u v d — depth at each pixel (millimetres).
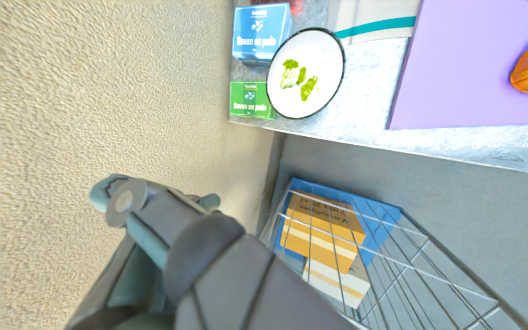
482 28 160
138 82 166
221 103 305
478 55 166
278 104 147
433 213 887
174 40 189
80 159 141
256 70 278
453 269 930
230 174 428
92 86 136
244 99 259
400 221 970
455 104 183
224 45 271
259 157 642
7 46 99
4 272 121
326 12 214
